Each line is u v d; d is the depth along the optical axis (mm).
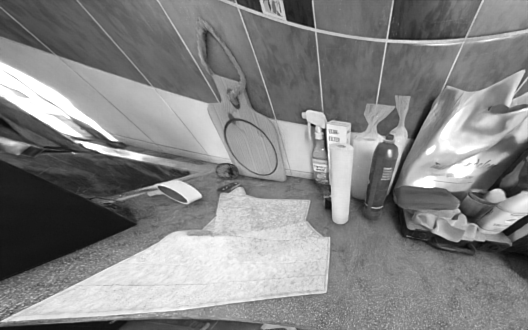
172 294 298
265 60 467
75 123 709
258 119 536
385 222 511
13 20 556
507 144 418
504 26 391
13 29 569
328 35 417
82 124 723
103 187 689
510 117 345
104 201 469
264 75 488
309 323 272
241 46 462
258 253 351
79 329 903
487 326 302
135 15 482
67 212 354
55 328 857
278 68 471
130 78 576
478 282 369
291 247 373
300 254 368
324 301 301
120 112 659
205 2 435
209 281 313
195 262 343
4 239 321
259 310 283
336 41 420
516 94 453
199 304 286
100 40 534
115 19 498
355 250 405
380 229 481
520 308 338
